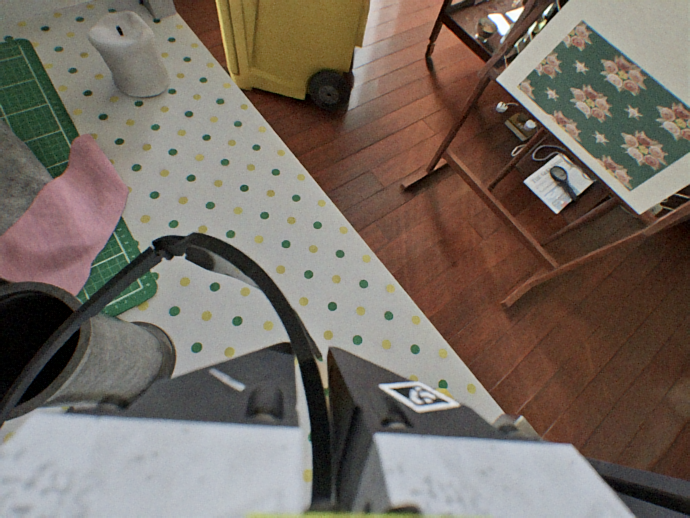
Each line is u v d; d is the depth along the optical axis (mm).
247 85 1586
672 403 1320
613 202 1162
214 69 489
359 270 400
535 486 55
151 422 52
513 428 72
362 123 1649
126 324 269
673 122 767
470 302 1362
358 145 1592
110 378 235
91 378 213
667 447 1250
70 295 204
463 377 368
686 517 192
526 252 1495
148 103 449
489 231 1510
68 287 342
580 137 871
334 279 391
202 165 424
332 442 92
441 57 1928
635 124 805
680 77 746
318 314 372
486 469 56
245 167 432
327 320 371
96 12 498
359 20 1381
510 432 71
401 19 2011
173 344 336
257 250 391
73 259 351
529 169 1439
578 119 866
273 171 436
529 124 1730
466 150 1679
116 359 235
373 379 92
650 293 1506
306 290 381
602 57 814
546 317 1385
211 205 405
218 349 344
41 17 480
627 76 795
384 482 51
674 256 1609
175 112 449
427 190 1549
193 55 493
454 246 1453
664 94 766
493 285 1407
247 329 355
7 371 221
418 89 1799
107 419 51
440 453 57
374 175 1539
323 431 96
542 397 1255
